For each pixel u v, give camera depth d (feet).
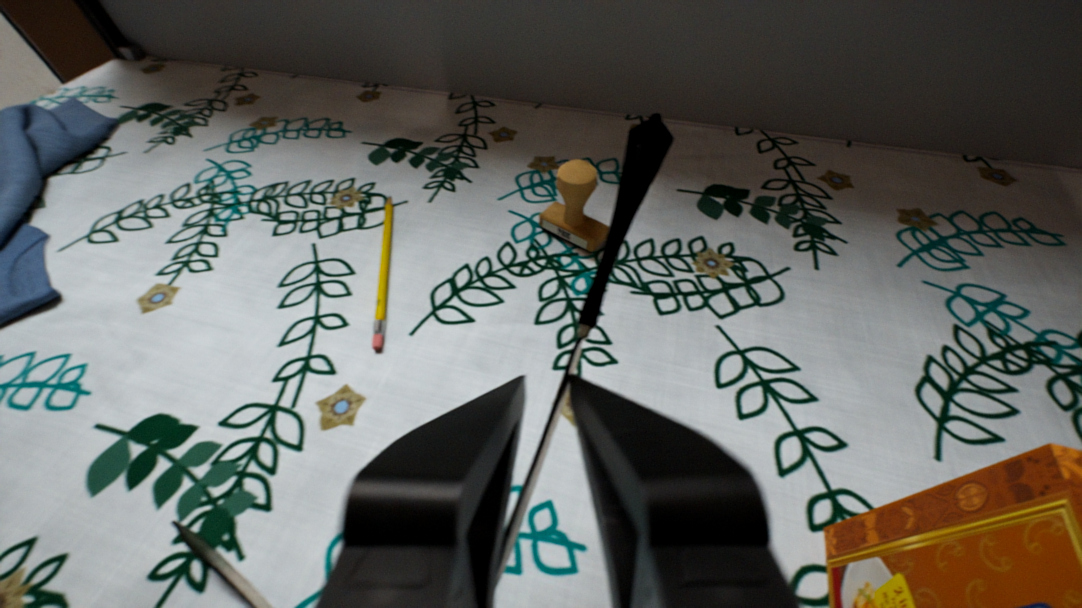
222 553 0.748
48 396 0.943
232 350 1.008
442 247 1.205
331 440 0.869
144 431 0.889
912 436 0.849
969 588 0.461
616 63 1.500
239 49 1.878
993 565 0.441
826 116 1.447
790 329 1.011
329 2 1.611
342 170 1.442
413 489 0.228
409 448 0.272
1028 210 1.249
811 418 0.876
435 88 1.764
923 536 0.537
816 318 1.029
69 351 1.015
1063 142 1.322
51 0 5.216
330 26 1.683
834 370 0.942
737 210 1.275
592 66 1.529
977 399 0.894
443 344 1.006
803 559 0.725
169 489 0.817
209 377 0.964
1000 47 1.194
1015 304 1.042
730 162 1.424
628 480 0.247
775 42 1.327
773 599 0.193
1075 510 0.382
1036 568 0.401
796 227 1.225
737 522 0.215
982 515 0.467
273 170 1.450
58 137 1.461
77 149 1.496
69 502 0.806
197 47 1.931
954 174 1.360
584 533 0.756
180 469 0.839
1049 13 1.117
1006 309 1.034
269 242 1.232
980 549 0.459
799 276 1.112
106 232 1.274
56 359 1.002
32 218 1.321
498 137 1.547
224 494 0.809
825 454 0.831
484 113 1.653
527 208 1.301
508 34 1.524
